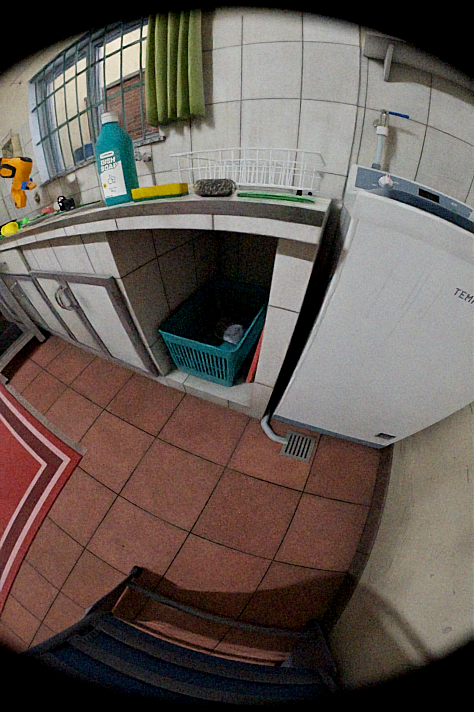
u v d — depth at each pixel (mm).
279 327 413
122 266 457
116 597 281
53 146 559
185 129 436
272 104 295
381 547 371
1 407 785
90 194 778
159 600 296
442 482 332
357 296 306
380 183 353
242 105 319
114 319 619
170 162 575
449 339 271
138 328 630
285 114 320
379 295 286
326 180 485
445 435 410
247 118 363
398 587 194
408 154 286
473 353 258
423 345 309
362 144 331
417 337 305
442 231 162
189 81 209
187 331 867
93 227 318
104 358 1043
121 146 223
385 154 325
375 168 345
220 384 837
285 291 342
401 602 142
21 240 424
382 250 230
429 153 243
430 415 436
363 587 284
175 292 722
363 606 213
